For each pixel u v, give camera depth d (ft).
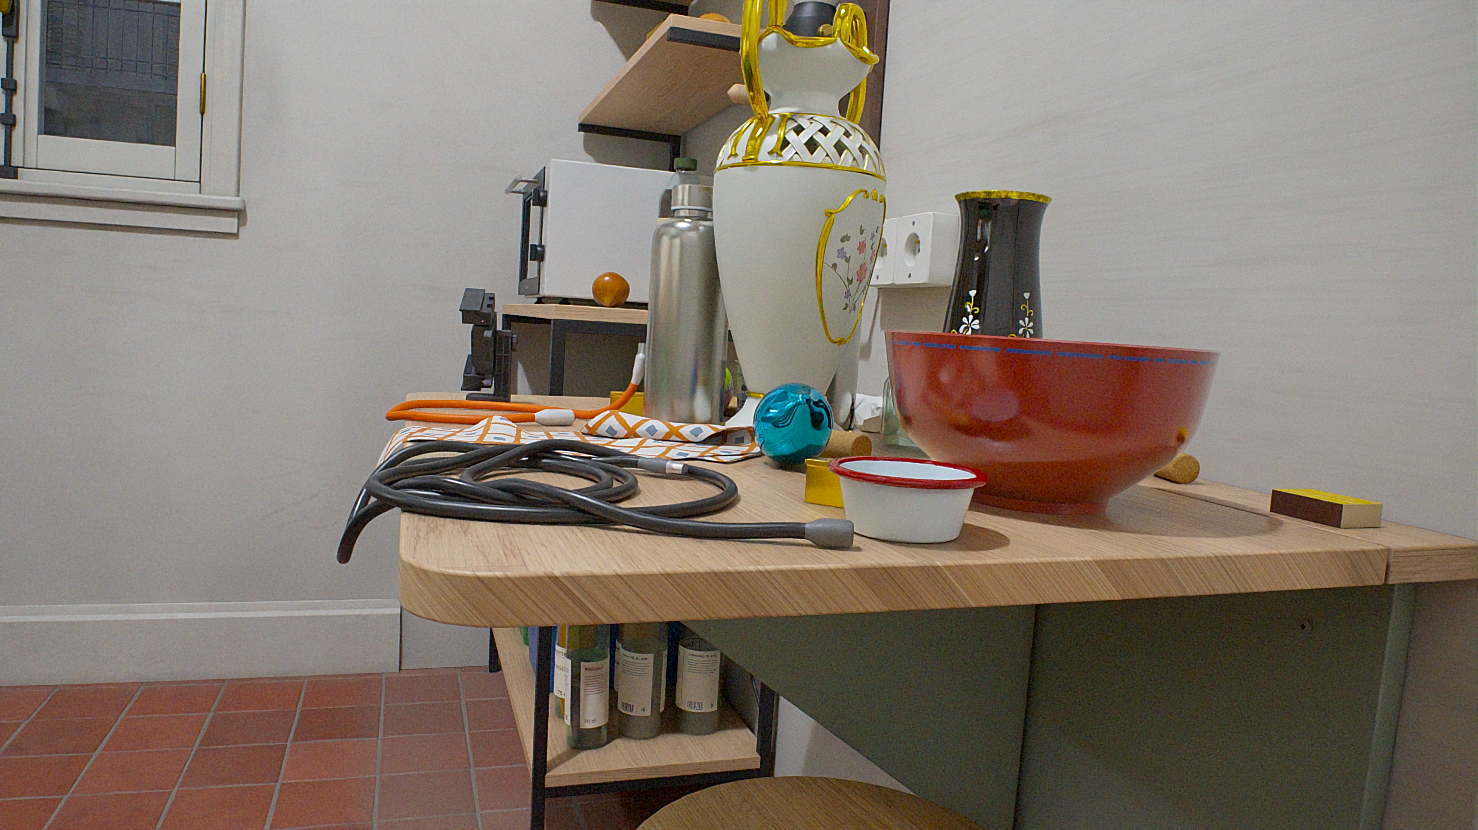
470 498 1.570
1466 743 1.843
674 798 5.663
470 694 6.992
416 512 1.527
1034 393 1.685
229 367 6.772
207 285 6.671
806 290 2.432
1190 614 2.443
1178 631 2.480
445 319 7.215
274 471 6.939
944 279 3.714
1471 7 1.872
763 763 5.271
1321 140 2.204
